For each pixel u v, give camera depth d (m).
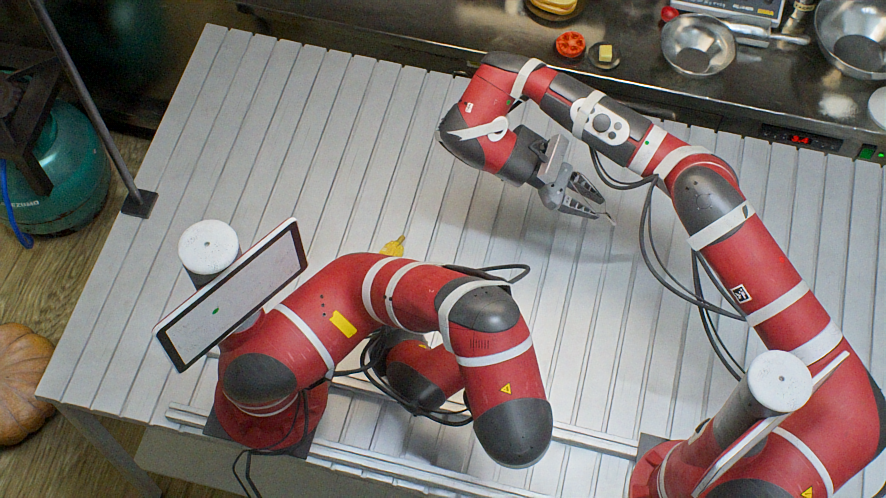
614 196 2.238
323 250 2.169
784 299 1.601
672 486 1.724
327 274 1.688
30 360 2.771
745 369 2.058
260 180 2.246
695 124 2.489
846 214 2.224
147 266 2.146
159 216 2.201
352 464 1.947
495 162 1.858
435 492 1.937
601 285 2.152
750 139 2.311
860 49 2.414
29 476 2.795
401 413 2.006
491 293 1.380
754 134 2.468
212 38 2.423
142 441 2.608
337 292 1.660
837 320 2.110
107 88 3.080
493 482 1.916
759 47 2.415
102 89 3.092
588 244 2.183
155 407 2.013
